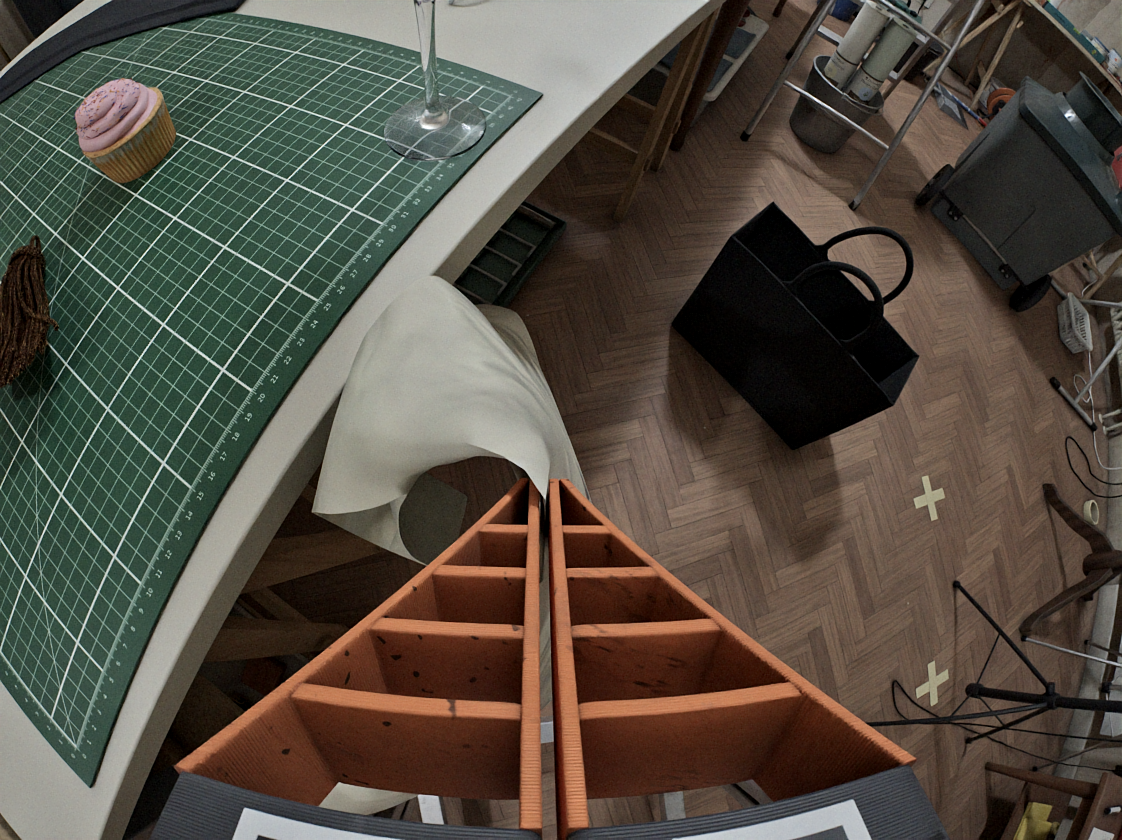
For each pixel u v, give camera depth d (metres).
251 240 0.204
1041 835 0.608
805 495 1.011
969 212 1.280
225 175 0.214
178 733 0.378
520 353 0.382
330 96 0.241
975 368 1.225
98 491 0.157
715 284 0.889
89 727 0.123
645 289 1.115
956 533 1.038
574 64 0.278
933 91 1.843
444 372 0.121
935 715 0.875
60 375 0.168
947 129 1.713
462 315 0.151
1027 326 1.355
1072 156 0.820
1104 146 0.782
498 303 1.047
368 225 0.214
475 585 0.069
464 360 0.127
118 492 0.159
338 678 0.050
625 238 1.155
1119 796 0.439
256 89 0.238
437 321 0.144
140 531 0.156
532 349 0.434
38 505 0.147
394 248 0.212
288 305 0.196
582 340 1.050
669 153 1.279
